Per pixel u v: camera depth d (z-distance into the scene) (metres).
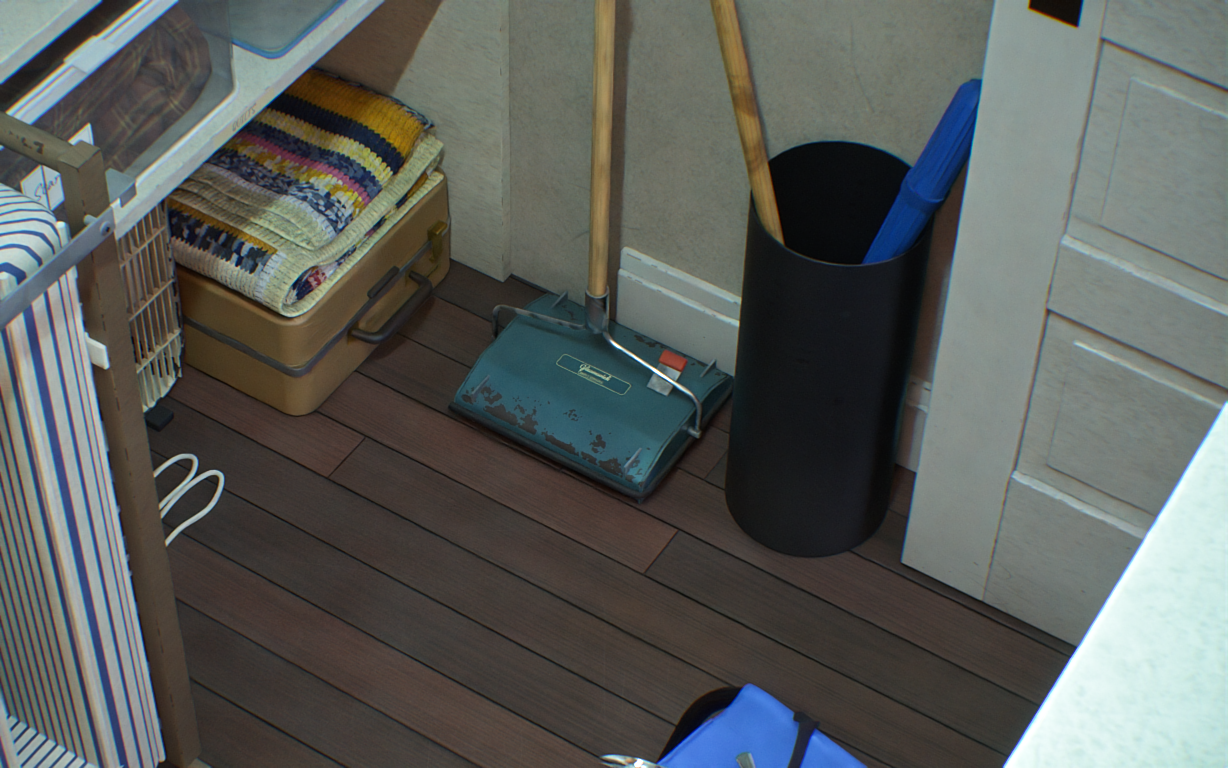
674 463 2.978
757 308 2.682
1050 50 2.280
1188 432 2.497
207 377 3.131
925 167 2.510
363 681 2.807
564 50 2.915
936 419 2.704
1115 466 2.593
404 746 2.745
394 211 3.060
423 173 3.102
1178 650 0.475
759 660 2.817
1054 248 2.439
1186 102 2.230
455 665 2.820
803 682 2.795
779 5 2.669
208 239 2.948
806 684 2.793
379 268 3.064
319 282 2.977
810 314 2.624
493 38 2.942
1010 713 2.758
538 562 2.920
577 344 3.064
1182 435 2.505
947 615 2.855
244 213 2.956
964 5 2.516
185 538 2.953
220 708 2.783
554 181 3.079
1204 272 2.356
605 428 2.976
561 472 3.014
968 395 2.649
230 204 2.969
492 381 3.035
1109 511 2.651
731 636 2.841
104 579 2.111
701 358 3.102
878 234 2.630
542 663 2.820
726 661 2.817
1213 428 0.516
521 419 3.006
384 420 3.076
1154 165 2.301
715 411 3.032
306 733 2.759
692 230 2.989
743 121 2.557
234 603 2.885
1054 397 2.591
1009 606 2.833
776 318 2.658
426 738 2.752
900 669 2.804
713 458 3.025
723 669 2.810
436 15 2.974
